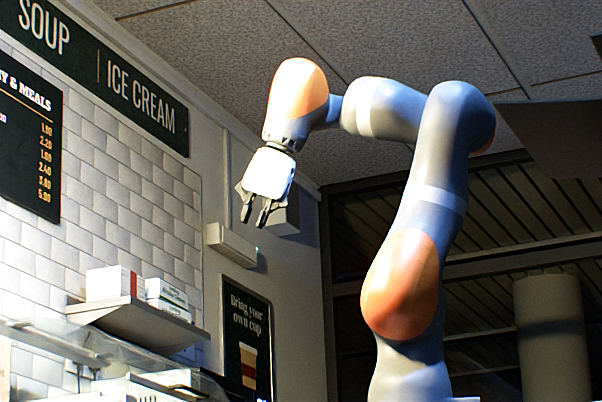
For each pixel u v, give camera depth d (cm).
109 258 431.2
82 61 435.6
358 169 602.3
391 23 472.1
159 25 466.2
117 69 456.9
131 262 444.0
